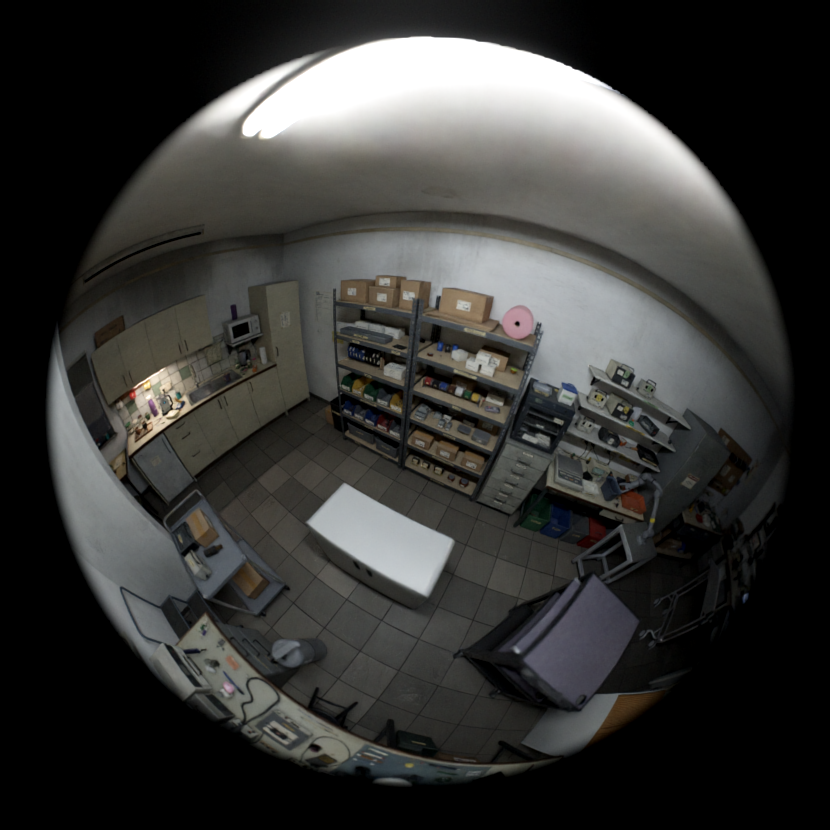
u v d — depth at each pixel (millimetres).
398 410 2217
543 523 1961
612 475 1719
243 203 748
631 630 433
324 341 2867
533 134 246
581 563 1605
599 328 1396
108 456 745
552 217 940
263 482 2150
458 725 467
